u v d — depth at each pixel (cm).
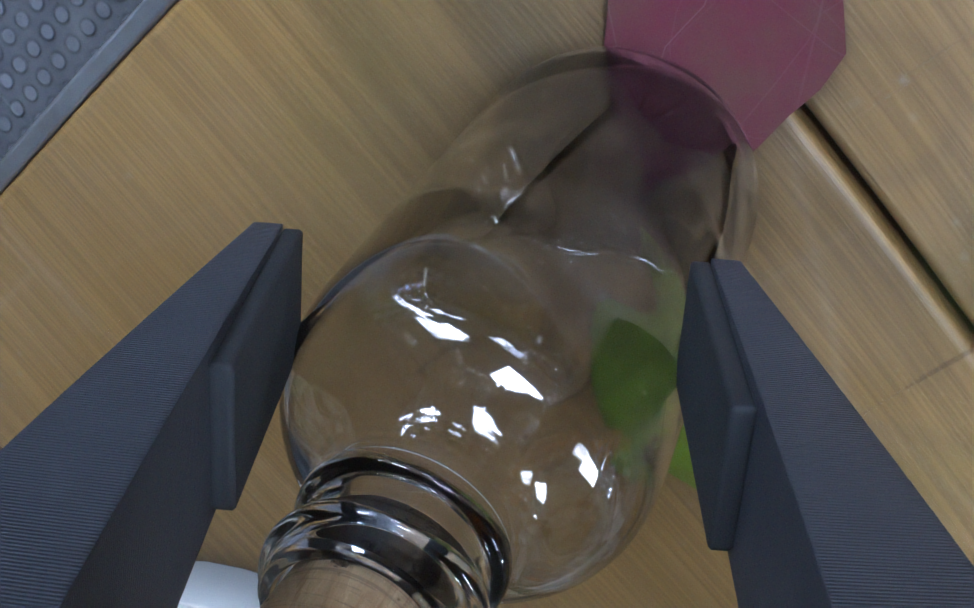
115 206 22.1
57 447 8.4
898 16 16.6
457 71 18.9
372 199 20.4
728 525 10.5
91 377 9.4
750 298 12.0
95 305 23.4
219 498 10.5
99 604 7.5
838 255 18.5
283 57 19.7
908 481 8.8
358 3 18.9
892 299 18.5
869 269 18.4
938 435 19.3
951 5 16.3
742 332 11.2
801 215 18.4
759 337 11.2
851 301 18.8
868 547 8.0
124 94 20.9
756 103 17.6
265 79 20.0
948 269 18.0
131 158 21.5
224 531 25.2
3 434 25.9
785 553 8.7
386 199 20.4
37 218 22.8
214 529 25.2
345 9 19.0
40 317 24.0
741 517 10.3
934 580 7.6
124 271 22.7
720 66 17.6
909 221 17.9
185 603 24.7
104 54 20.8
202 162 21.1
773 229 18.6
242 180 21.0
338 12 19.0
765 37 17.2
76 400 9.1
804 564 8.1
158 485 8.8
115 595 7.9
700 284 12.4
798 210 18.3
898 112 17.2
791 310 19.1
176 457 9.3
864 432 9.5
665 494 21.4
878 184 17.8
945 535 8.2
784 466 9.0
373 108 19.7
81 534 7.4
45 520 7.5
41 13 131.0
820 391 10.2
